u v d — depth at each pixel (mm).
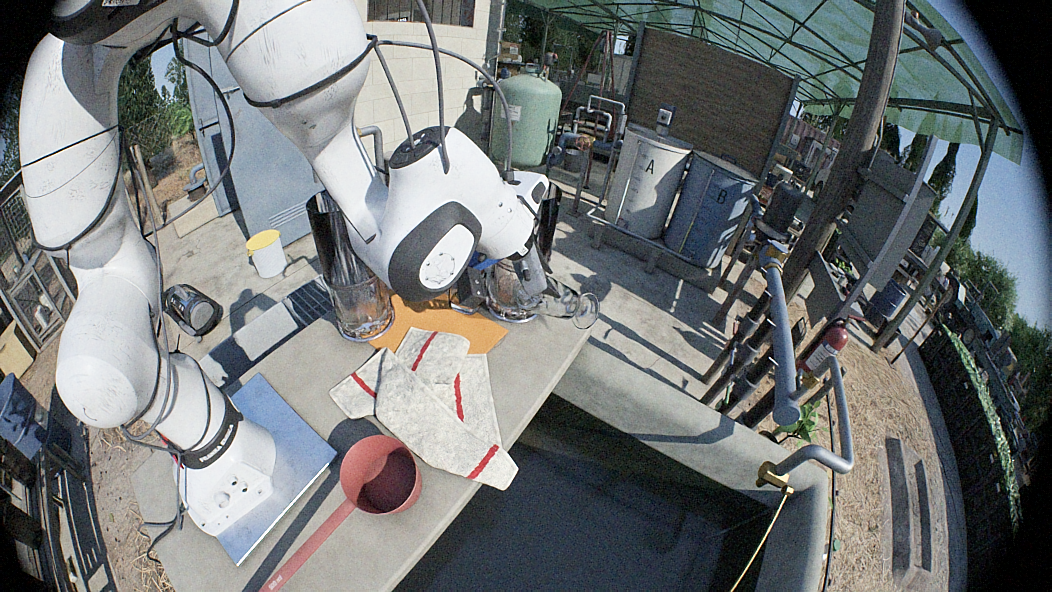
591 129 6572
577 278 2244
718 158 1908
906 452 1140
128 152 142
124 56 74
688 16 5415
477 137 3283
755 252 1633
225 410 332
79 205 90
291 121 186
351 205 342
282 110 170
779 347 860
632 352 1793
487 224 354
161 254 2029
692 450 672
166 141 3083
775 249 1256
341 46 156
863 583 648
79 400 98
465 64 2544
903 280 3676
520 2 5732
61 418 682
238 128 1416
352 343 638
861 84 940
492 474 480
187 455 273
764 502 611
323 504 401
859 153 1164
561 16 6836
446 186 292
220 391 351
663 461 747
